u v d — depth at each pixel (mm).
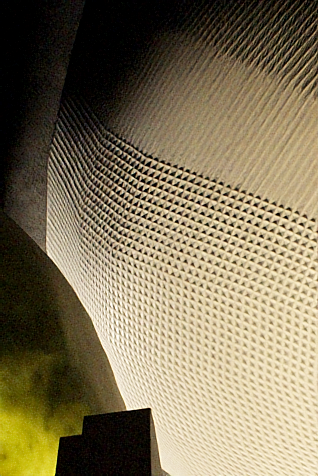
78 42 267
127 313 236
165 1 238
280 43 219
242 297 220
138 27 242
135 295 233
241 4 225
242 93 220
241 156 218
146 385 241
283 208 214
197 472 249
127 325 237
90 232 242
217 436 236
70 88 264
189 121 225
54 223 274
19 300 133
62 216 264
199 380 230
